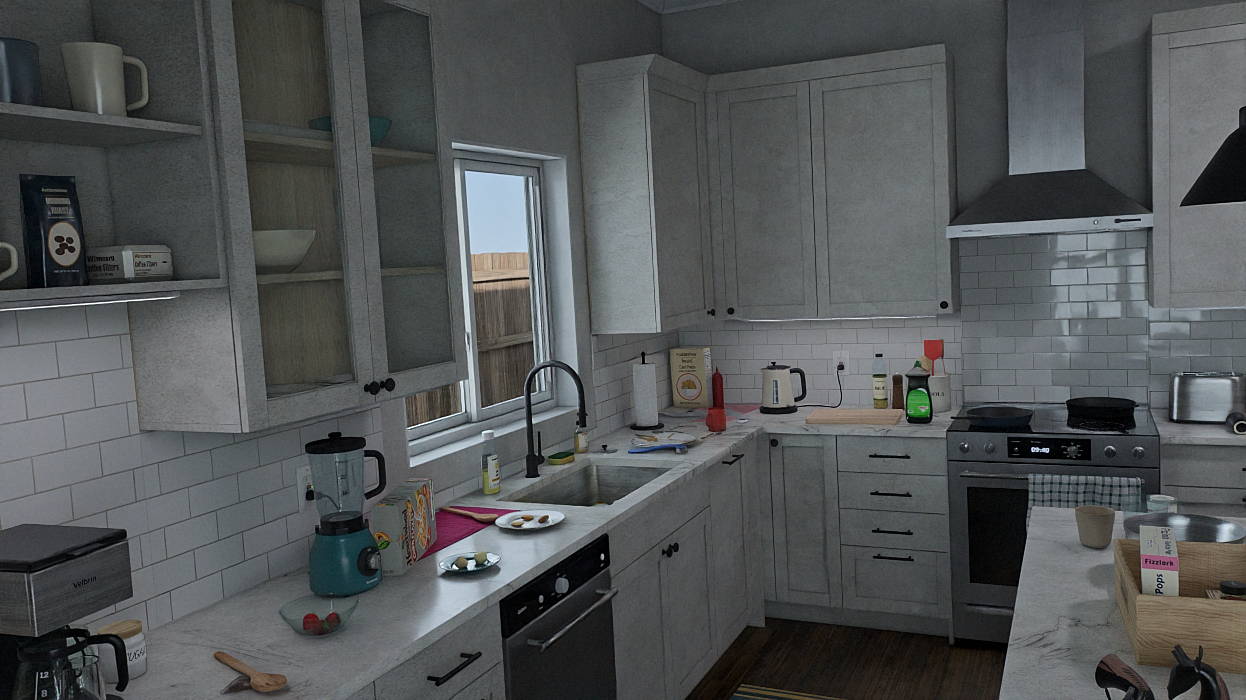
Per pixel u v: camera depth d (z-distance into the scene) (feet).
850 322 15.785
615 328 13.874
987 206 13.510
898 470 13.736
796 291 15.041
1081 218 12.801
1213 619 5.741
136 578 7.267
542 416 13.094
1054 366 14.609
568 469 12.346
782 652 13.708
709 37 16.304
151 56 6.795
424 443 11.056
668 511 11.342
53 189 6.252
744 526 13.867
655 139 13.518
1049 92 13.506
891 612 13.979
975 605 13.294
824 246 14.770
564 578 8.856
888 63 14.094
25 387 6.532
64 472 6.770
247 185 6.883
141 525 7.310
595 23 14.352
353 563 7.874
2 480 6.389
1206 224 12.743
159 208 6.911
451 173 9.112
